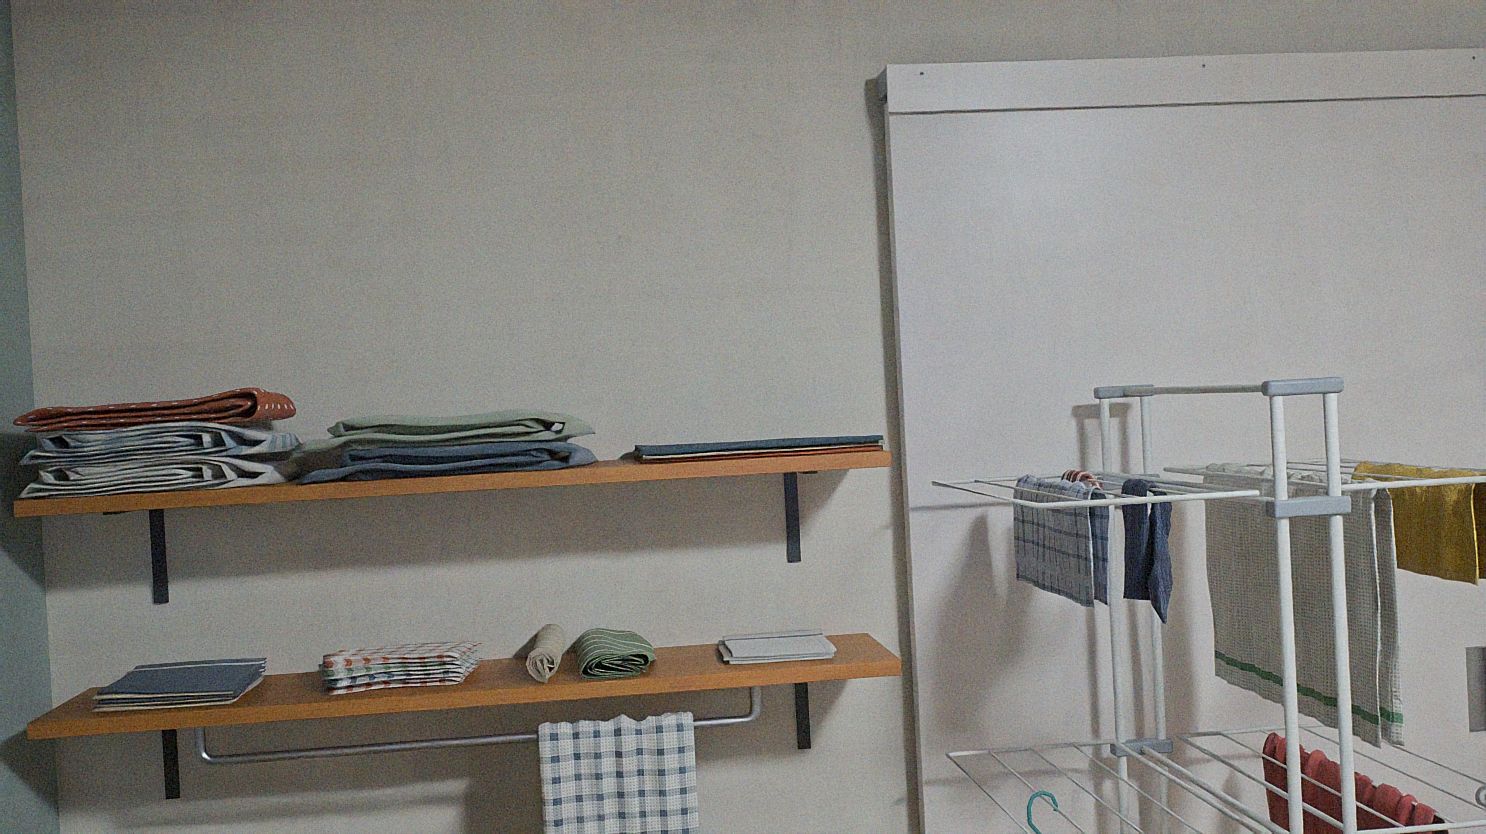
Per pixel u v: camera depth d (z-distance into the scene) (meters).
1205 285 2.478
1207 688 2.485
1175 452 2.475
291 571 2.374
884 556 2.481
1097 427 2.460
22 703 2.215
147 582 2.350
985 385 2.438
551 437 2.151
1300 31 2.553
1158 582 1.915
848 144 2.468
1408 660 2.524
